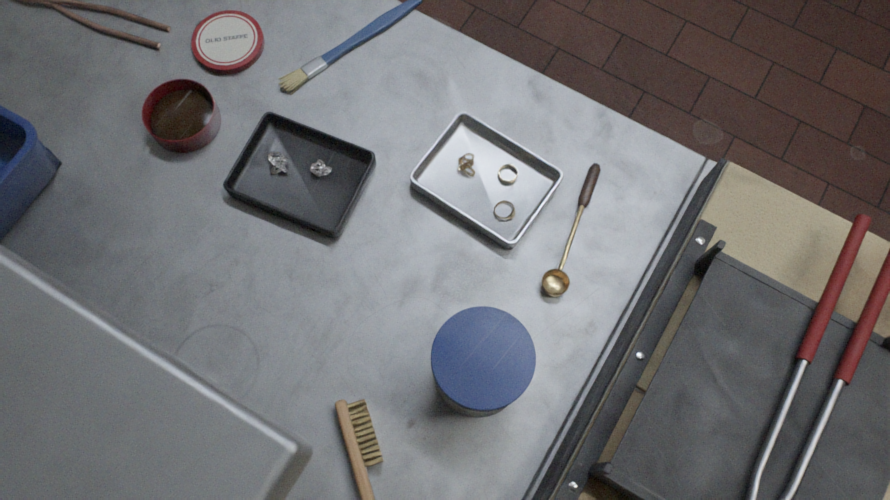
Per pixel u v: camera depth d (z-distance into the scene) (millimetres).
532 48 1786
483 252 678
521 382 551
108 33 748
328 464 613
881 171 1687
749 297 559
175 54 745
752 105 1741
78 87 730
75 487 152
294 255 674
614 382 574
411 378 638
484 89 736
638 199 698
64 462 153
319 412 627
